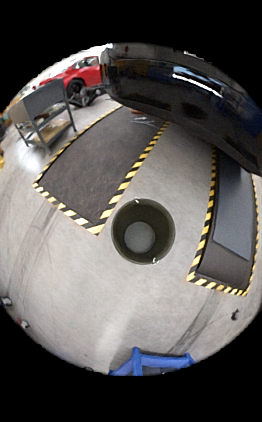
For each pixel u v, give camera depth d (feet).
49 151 3.338
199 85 0.813
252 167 1.449
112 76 1.292
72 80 4.612
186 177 3.231
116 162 3.399
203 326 1.651
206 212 2.855
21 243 2.290
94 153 3.541
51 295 1.906
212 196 3.051
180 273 2.301
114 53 0.725
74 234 2.539
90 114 4.655
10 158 3.744
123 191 2.972
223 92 0.672
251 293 1.783
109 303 2.014
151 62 0.761
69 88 5.018
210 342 1.300
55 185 3.077
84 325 1.702
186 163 3.447
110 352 1.375
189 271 2.310
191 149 3.759
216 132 1.417
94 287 2.135
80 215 2.780
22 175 3.186
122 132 4.006
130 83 1.314
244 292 1.872
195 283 2.192
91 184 3.101
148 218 2.490
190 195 3.016
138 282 2.229
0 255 1.962
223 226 2.550
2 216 2.506
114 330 1.723
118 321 1.839
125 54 0.709
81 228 2.600
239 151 1.372
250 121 0.716
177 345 1.460
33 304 1.655
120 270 2.313
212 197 3.038
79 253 2.391
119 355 1.340
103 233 2.586
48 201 2.810
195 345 1.363
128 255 1.760
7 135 5.692
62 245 2.422
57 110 2.601
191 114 1.409
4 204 2.692
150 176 3.169
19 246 2.246
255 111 0.511
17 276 1.877
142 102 1.686
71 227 2.593
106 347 1.452
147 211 2.277
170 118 1.844
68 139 3.813
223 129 1.249
